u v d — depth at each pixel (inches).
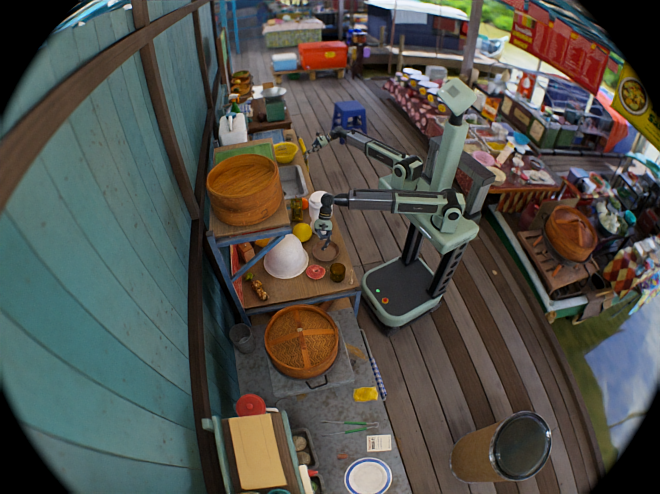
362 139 73.14
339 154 153.53
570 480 55.89
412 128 169.77
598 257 113.22
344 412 51.04
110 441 16.53
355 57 209.66
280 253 62.94
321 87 212.58
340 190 135.88
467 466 58.02
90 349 18.52
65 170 17.95
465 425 74.77
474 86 149.21
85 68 16.94
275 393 49.91
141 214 34.57
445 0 889.10
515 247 114.13
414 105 158.62
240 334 58.52
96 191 23.39
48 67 13.13
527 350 88.63
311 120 177.16
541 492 56.16
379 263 111.42
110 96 25.50
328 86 213.95
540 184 116.47
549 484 57.19
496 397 79.24
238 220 45.19
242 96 102.83
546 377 81.16
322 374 47.90
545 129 157.47
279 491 29.21
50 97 12.84
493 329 94.02
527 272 107.46
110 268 24.87
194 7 61.28
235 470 30.74
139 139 34.99
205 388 40.66
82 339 17.77
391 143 161.61
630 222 101.49
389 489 41.51
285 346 45.98
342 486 42.18
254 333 60.71
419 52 300.69
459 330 94.51
